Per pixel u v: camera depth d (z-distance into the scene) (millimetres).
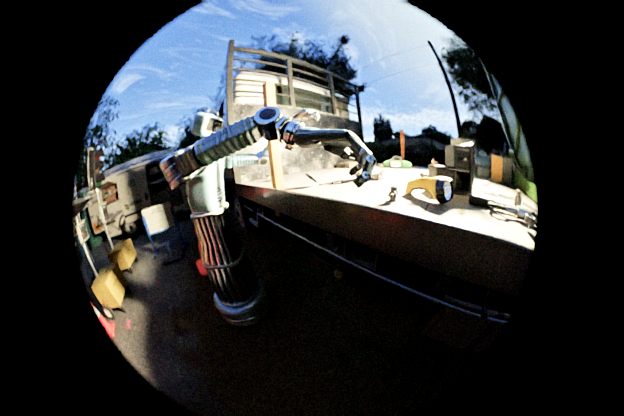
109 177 1766
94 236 1671
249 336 852
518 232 108
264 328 931
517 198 200
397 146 6608
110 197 2009
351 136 264
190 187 670
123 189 2156
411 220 294
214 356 635
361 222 410
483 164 846
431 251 265
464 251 199
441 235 241
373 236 389
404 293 1057
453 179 447
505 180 620
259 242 2268
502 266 112
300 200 614
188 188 670
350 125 2324
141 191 2567
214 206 749
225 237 855
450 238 225
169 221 2059
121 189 2108
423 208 357
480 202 295
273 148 750
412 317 814
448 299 335
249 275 959
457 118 3663
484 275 153
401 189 593
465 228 197
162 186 3363
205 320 934
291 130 299
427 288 1023
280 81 1581
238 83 1295
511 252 94
